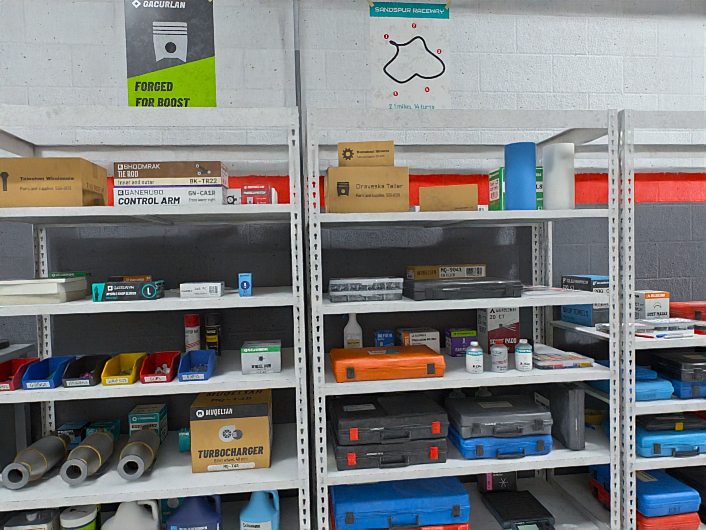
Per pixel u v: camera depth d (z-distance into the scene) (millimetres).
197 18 2335
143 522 1836
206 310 2384
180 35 2329
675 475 2194
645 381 2003
